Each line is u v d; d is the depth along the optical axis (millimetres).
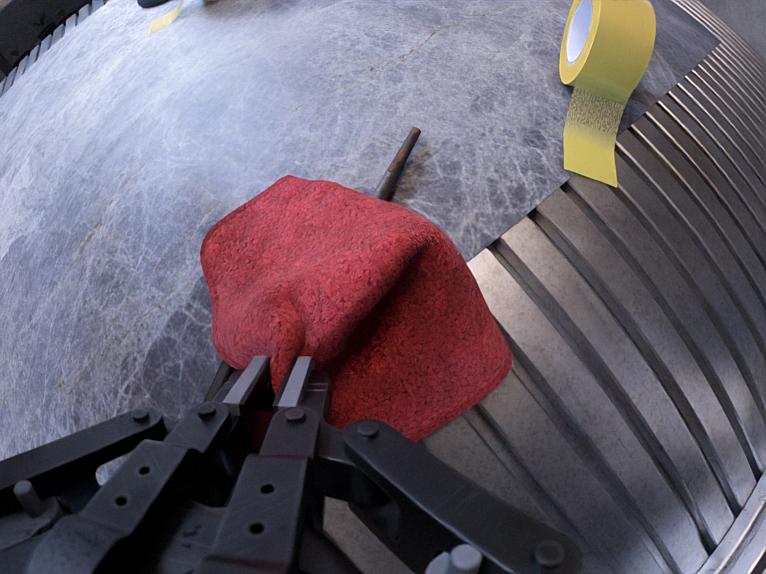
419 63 221
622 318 168
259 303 129
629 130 208
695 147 197
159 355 165
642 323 159
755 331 152
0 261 194
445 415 146
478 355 146
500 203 183
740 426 134
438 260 136
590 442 144
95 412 155
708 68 236
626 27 136
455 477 59
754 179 188
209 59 240
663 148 196
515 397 153
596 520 129
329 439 80
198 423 74
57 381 161
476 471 143
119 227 192
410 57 224
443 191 187
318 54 230
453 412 146
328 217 157
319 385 107
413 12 245
